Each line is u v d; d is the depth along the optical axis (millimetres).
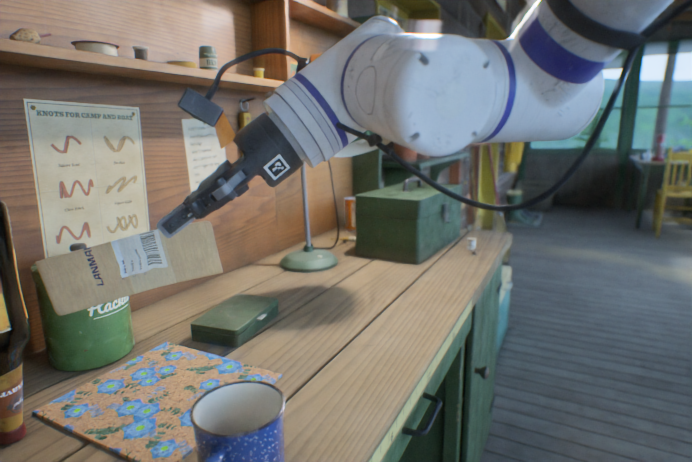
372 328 787
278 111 479
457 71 365
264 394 474
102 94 779
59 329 640
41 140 697
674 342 2376
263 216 1215
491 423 1743
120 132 815
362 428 524
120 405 569
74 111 738
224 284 1025
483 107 387
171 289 953
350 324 805
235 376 632
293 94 479
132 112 832
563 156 6398
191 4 933
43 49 588
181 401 576
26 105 674
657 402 1864
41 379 640
